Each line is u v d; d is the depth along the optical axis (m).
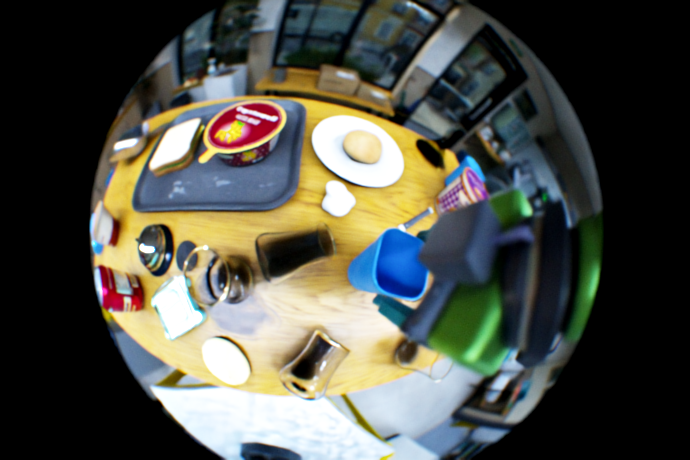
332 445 0.141
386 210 0.289
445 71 0.987
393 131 0.386
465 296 0.055
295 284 0.205
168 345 0.093
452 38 0.514
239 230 0.200
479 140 1.853
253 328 0.167
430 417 0.889
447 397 1.047
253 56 0.811
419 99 1.396
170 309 0.108
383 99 1.268
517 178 1.416
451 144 2.130
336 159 0.278
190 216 0.175
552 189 1.016
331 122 0.298
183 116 0.189
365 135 0.272
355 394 0.890
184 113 0.185
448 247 0.059
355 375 0.185
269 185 0.230
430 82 1.200
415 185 0.339
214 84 0.722
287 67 1.156
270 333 0.173
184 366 0.093
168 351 0.088
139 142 0.098
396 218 0.291
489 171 2.448
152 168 0.126
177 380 0.134
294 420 0.162
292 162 0.244
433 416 0.900
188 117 0.201
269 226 0.217
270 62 0.994
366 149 0.270
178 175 0.175
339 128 0.308
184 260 0.151
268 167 0.238
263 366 0.152
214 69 0.738
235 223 0.200
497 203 0.067
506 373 0.922
